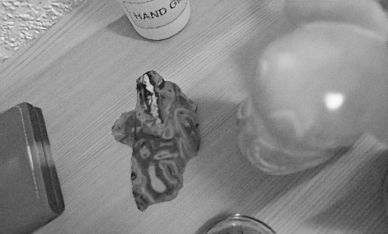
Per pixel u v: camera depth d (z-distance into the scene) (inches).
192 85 6.85
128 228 5.84
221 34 7.26
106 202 6.16
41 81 7.90
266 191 5.58
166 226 5.71
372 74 2.38
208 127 6.35
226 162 5.96
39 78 7.96
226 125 6.28
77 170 6.60
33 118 6.84
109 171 6.42
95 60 7.79
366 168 5.37
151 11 6.33
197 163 6.08
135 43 7.74
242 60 6.84
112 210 6.06
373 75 2.38
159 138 6.23
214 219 5.57
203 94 6.70
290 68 2.56
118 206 6.07
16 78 8.14
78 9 8.73
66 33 8.43
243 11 7.41
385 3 3.23
